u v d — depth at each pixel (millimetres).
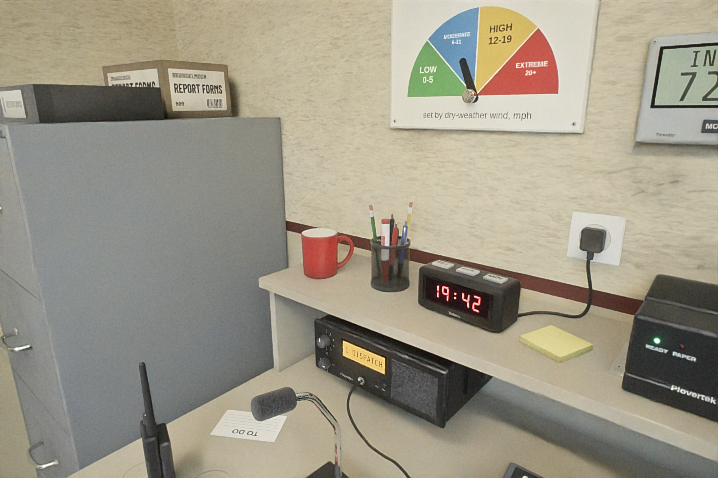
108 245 974
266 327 1354
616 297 802
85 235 937
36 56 1236
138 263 1030
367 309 857
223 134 1135
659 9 678
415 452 829
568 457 814
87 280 955
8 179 878
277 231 1321
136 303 1043
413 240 1060
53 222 889
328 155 1178
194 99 1214
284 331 1072
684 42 641
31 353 1075
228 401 977
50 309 912
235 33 1312
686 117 657
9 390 1326
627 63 718
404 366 793
